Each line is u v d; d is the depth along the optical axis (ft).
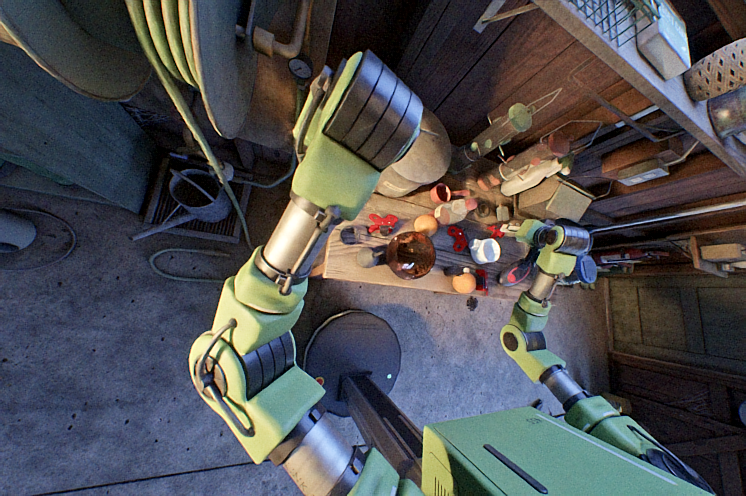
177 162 3.982
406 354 5.351
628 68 1.352
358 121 0.543
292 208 0.684
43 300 3.280
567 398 1.729
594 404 1.615
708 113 1.805
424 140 2.118
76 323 3.377
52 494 3.093
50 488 3.090
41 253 3.331
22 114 2.009
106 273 3.568
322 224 0.657
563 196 2.979
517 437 1.331
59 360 3.267
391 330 4.383
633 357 7.850
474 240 2.902
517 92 2.623
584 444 1.308
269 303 0.761
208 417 3.822
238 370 0.794
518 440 1.303
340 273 2.292
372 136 0.570
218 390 0.817
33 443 3.083
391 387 4.237
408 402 5.220
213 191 4.107
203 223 4.124
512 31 2.045
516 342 2.112
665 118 2.413
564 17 1.150
